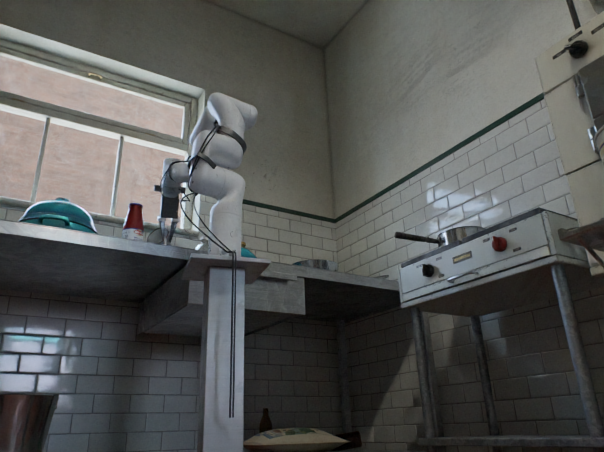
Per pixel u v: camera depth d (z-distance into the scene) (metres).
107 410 2.111
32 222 1.601
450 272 1.653
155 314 2.019
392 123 2.806
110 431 2.089
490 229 1.548
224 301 1.348
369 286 2.114
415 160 2.585
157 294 2.045
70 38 2.628
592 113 1.146
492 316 2.016
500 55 2.217
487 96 2.241
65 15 2.660
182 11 3.090
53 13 2.628
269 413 2.476
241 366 1.298
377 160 2.867
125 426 2.125
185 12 3.100
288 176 3.070
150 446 2.149
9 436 1.483
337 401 2.698
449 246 1.681
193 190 1.469
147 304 2.156
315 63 3.562
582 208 1.159
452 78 2.454
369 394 2.579
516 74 2.124
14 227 1.480
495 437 1.489
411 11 2.833
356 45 3.282
